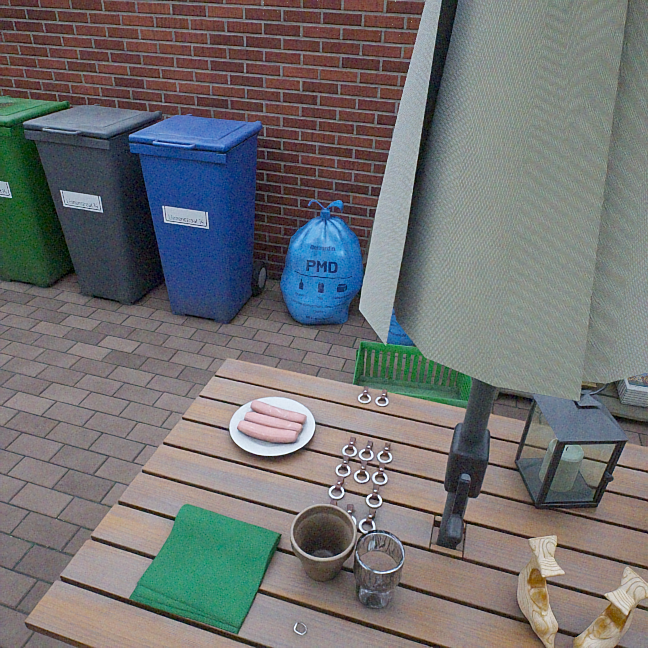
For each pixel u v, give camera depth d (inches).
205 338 114.96
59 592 37.30
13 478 82.43
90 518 76.99
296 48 108.74
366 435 51.25
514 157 20.96
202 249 110.28
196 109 121.07
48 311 121.64
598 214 20.83
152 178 104.49
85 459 86.06
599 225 20.97
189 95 119.93
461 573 39.49
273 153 121.01
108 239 115.83
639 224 21.79
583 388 100.46
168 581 38.04
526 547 41.45
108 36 118.54
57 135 105.15
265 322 120.73
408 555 40.58
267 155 121.65
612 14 18.19
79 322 118.42
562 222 21.21
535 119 20.06
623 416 95.17
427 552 40.84
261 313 123.84
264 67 112.36
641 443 93.11
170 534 40.75
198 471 46.65
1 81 131.70
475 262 23.29
